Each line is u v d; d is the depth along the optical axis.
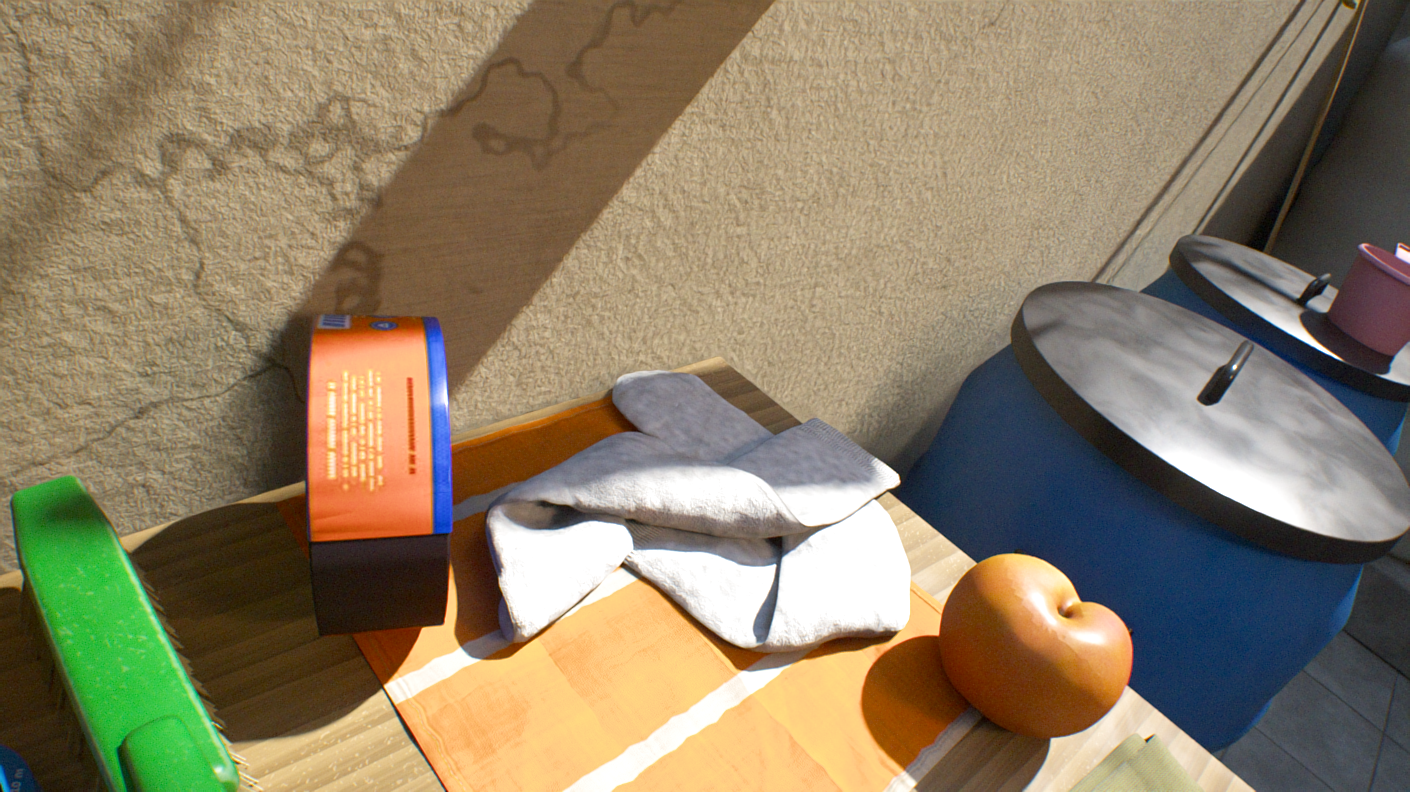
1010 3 0.618
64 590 0.254
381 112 0.334
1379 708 1.615
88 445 0.324
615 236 0.474
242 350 0.352
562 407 0.504
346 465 0.265
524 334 0.470
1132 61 0.854
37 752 0.259
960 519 0.811
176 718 0.227
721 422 0.516
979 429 0.810
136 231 0.291
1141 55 0.862
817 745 0.348
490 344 0.456
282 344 0.365
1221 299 1.074
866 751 0.352
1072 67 0.759
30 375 0.290
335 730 0.303
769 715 0.356
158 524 0.370
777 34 0.467
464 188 0.385
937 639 0.418
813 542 0.429
